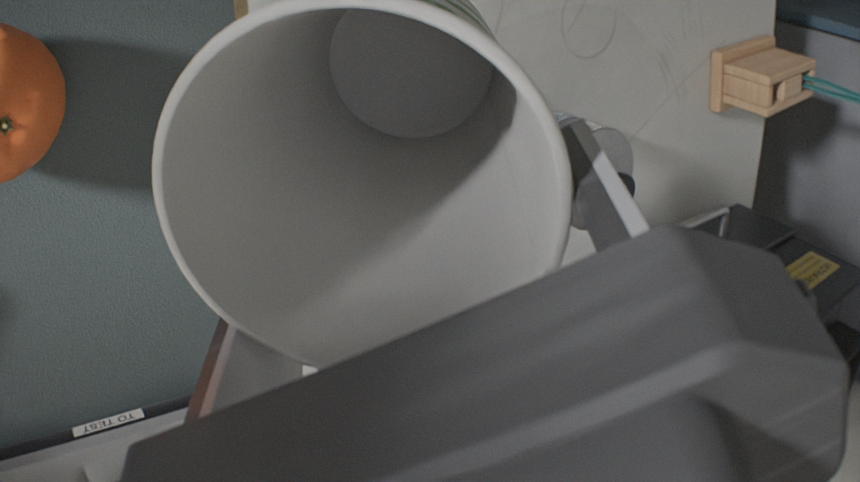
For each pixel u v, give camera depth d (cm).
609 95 48.5
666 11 48.5
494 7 40.3
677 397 6.9
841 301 48.0
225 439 9.6
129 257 34.4
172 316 37.1
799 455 8.0
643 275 8.0
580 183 12.2
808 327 7.5
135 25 29.9
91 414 36.5
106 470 35.5
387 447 8.0
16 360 32.8
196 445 9.8
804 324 7.5
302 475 8.4
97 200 32.3
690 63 52.3
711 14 51.5
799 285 8.9
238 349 14.1
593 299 8.1
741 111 59.1
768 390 7.0
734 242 8.6
